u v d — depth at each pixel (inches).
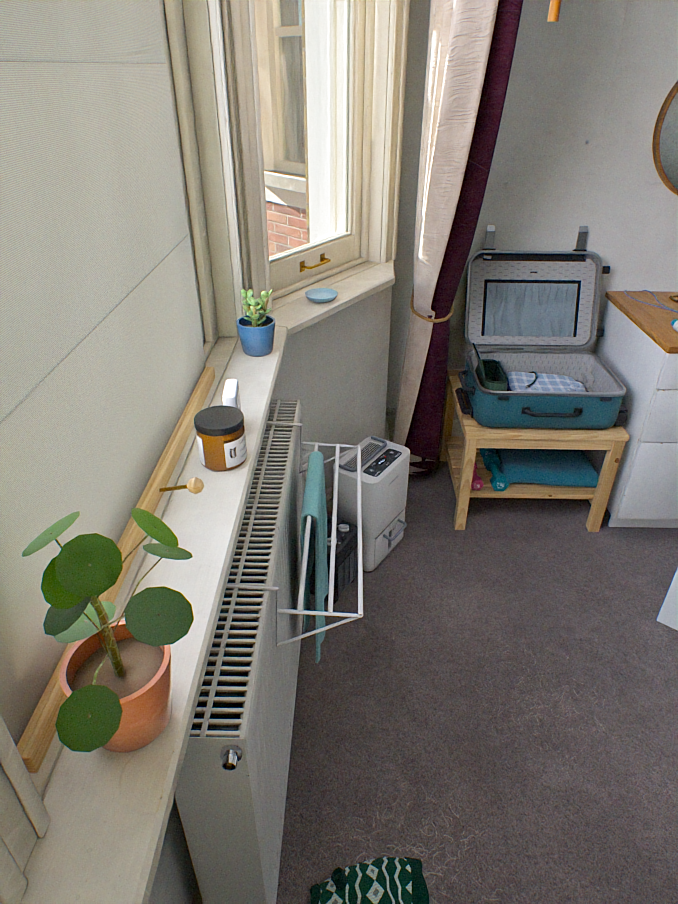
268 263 57.92
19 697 20.91
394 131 69.56
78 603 19.17
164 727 22.37
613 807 55.47
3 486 19.76
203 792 32.15
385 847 52.49
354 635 72.04
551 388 84.55
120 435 29.78
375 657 69.37
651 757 59.52
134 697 19.99
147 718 21.04
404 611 75.27
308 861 51.53
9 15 19.93
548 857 51.92
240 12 46.71
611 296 87.77
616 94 77.24
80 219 25.20
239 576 38.92
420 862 51.21
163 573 29.58
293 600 55.43
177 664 25.09
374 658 69.26
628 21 73.19
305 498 49.06
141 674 21.60
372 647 70.57
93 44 26.35
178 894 38.06
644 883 50.31
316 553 48.79
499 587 78.85
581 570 81.63
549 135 79.83
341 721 62.57
